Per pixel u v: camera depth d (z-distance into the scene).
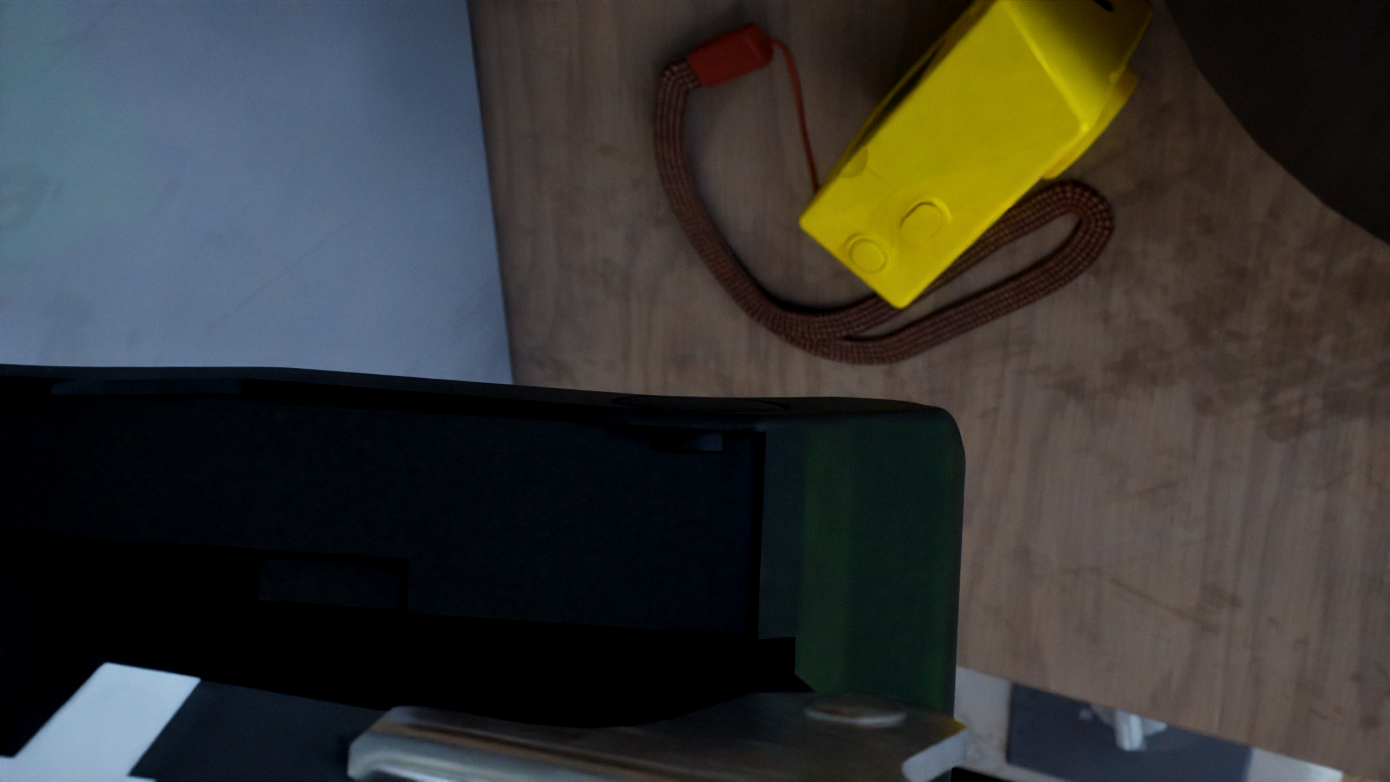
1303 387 0.473
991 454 0.518
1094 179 0.465
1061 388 0.499
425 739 0.098
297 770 0.099
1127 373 0.489
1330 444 0.479
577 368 0.555
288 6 0.456
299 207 0.478
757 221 0.506
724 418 0.135
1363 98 0.376
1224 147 0.448
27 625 0.150
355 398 0.145
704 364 0.538
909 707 0.107
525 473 0.138
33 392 0.142
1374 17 0.366
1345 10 0.368
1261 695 0.527
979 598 0.545
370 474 0.140
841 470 0.140
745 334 0.527
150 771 0.096
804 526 0.137
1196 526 0.506
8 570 0.148
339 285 0.497
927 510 0.144
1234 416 0.484
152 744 0.099
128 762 0.096
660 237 0.521
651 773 0.093
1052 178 0.469
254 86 0.455
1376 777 0.527
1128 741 1.019
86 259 0.435
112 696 0.104
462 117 0.511
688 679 0.127
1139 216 0.465
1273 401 0.478
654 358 0.543
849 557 0.141
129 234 0.442
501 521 0.139
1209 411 0.486
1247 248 0.459
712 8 0.478
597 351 0.549
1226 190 0.454
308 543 0.141
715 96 0.491
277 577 0.142
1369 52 0.370
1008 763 1.091
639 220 0.520
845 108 0.479
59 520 0.143
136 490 0.142
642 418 0.136
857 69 0.473
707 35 0.483
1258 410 0.481
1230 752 1.028
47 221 0.424
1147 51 0.443
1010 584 0.538
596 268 0.534
